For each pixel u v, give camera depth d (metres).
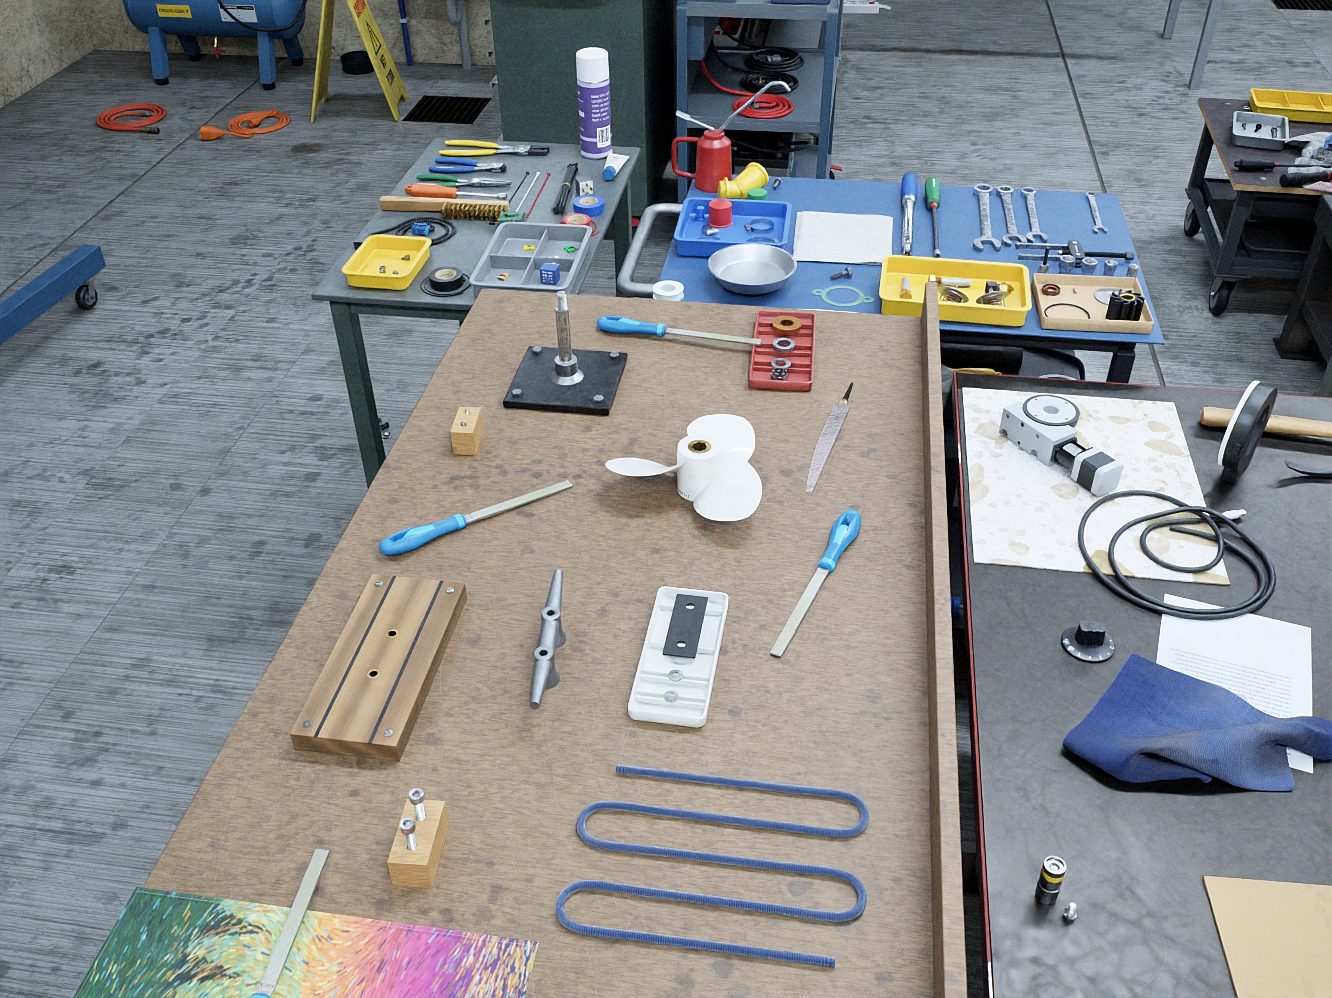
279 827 1.145
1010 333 1.936
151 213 4.321
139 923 1.065
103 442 3.211
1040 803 1.276
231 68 5.523
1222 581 1.538
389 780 1.186
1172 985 1.114
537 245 2.192
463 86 5.295
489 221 2.246
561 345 1.699
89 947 2.047
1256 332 3.569
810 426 1.651
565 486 1.547
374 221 2.289
